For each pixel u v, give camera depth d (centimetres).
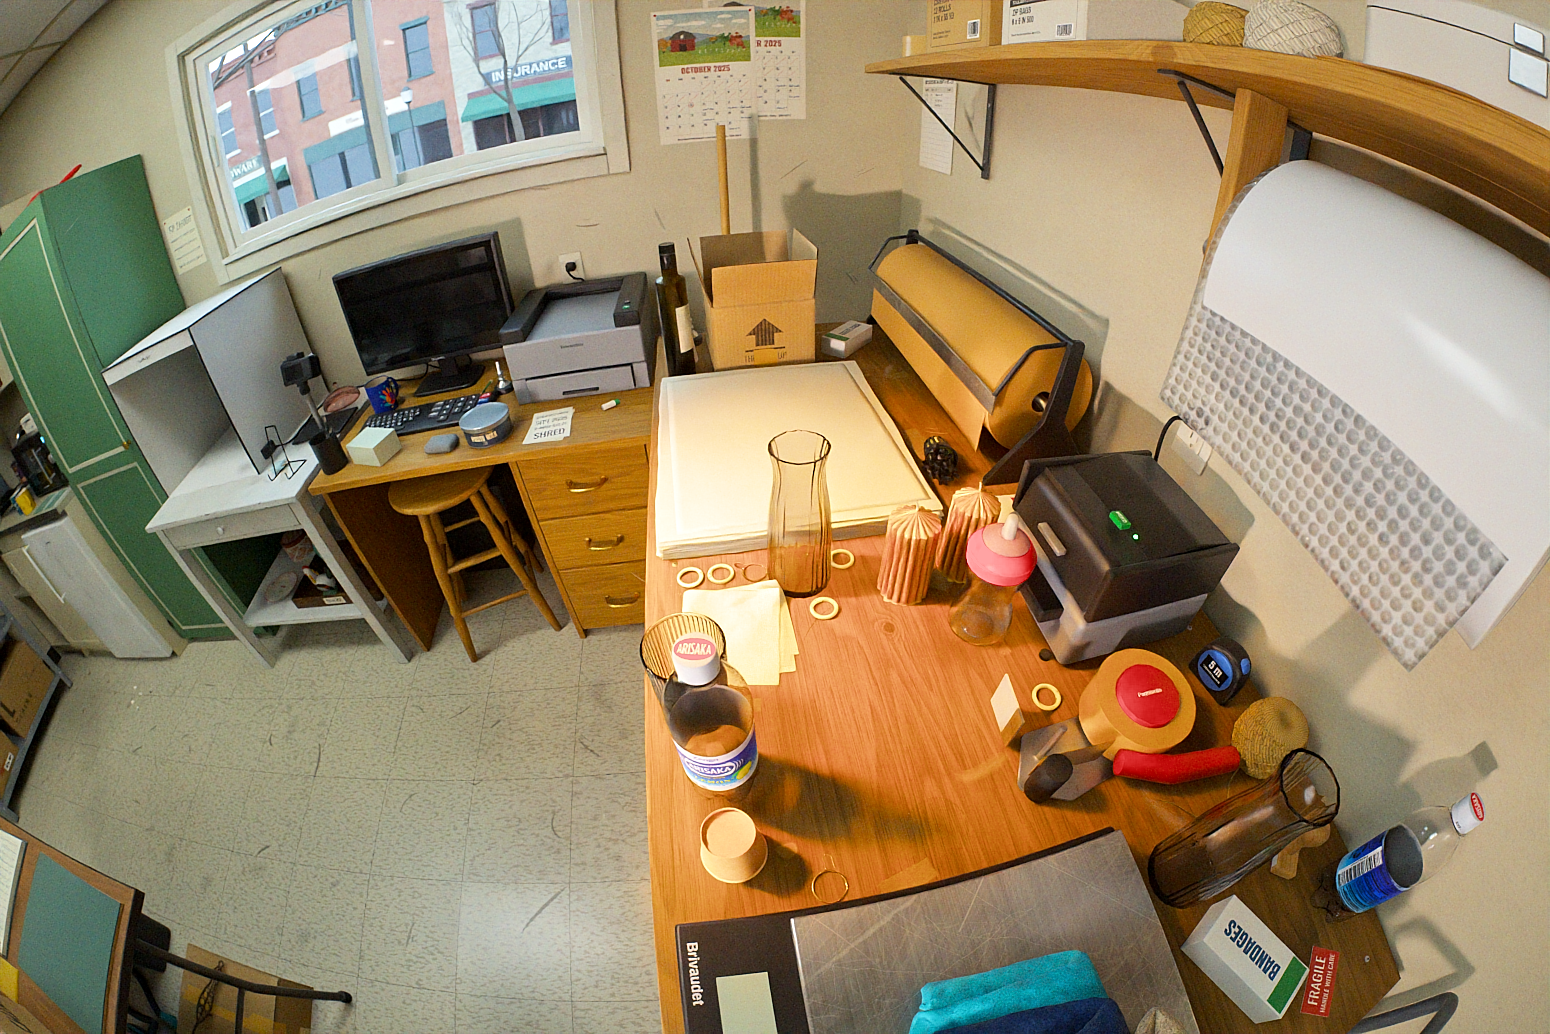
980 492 65.6
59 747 108.2
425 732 147.8
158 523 109.5
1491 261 12.2
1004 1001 28.4
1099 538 54.9
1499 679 22.1
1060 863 39.0
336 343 152.9
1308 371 25.3
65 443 93.9
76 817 89.8
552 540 147.5
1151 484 59.7
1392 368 18.9
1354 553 41.3
